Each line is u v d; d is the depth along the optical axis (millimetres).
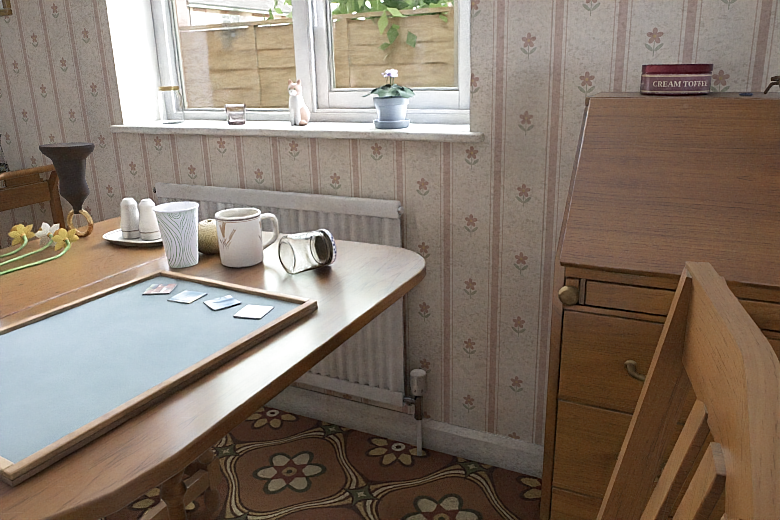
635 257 963
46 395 666
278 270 1086
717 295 469
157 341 795
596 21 1295
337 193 1704
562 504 1145
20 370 724
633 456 587
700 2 1202
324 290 984
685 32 1228
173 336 809
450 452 1761
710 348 453
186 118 2108
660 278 958
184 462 581
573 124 1375
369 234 1630
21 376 710
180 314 882
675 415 561
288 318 849
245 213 1149
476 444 1714
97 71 1986
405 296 1699
